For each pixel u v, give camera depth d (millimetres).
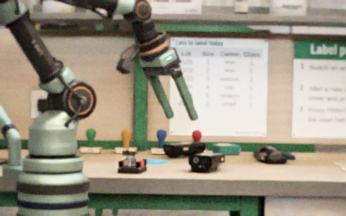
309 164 2287
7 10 1472
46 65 1536
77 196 1552
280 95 2604
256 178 1955
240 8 2449
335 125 2608
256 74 2595
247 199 1982
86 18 2365
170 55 1662
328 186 1939
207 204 1986
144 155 2478
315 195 1942
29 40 1511
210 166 2034
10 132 1650
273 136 2619
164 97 1760
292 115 2608
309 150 3728
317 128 2610
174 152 2378
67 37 2598
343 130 2609
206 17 2356
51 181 1526
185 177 1957
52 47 2603
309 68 2588
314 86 2595
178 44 2590
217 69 2596
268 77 2598
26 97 2624
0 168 2095
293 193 1943
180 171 2078
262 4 16975
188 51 2592
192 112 1698
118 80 2610
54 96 1573
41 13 2366
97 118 2626
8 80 2619
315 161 2371
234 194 1947
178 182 1947
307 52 2583
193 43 2588
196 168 2047
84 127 2631
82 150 2507
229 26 5285
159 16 2359
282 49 2586
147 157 2419
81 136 2634
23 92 2622
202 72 2598
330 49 2580
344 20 2347
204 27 5289
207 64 2595
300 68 2589
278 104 2607
